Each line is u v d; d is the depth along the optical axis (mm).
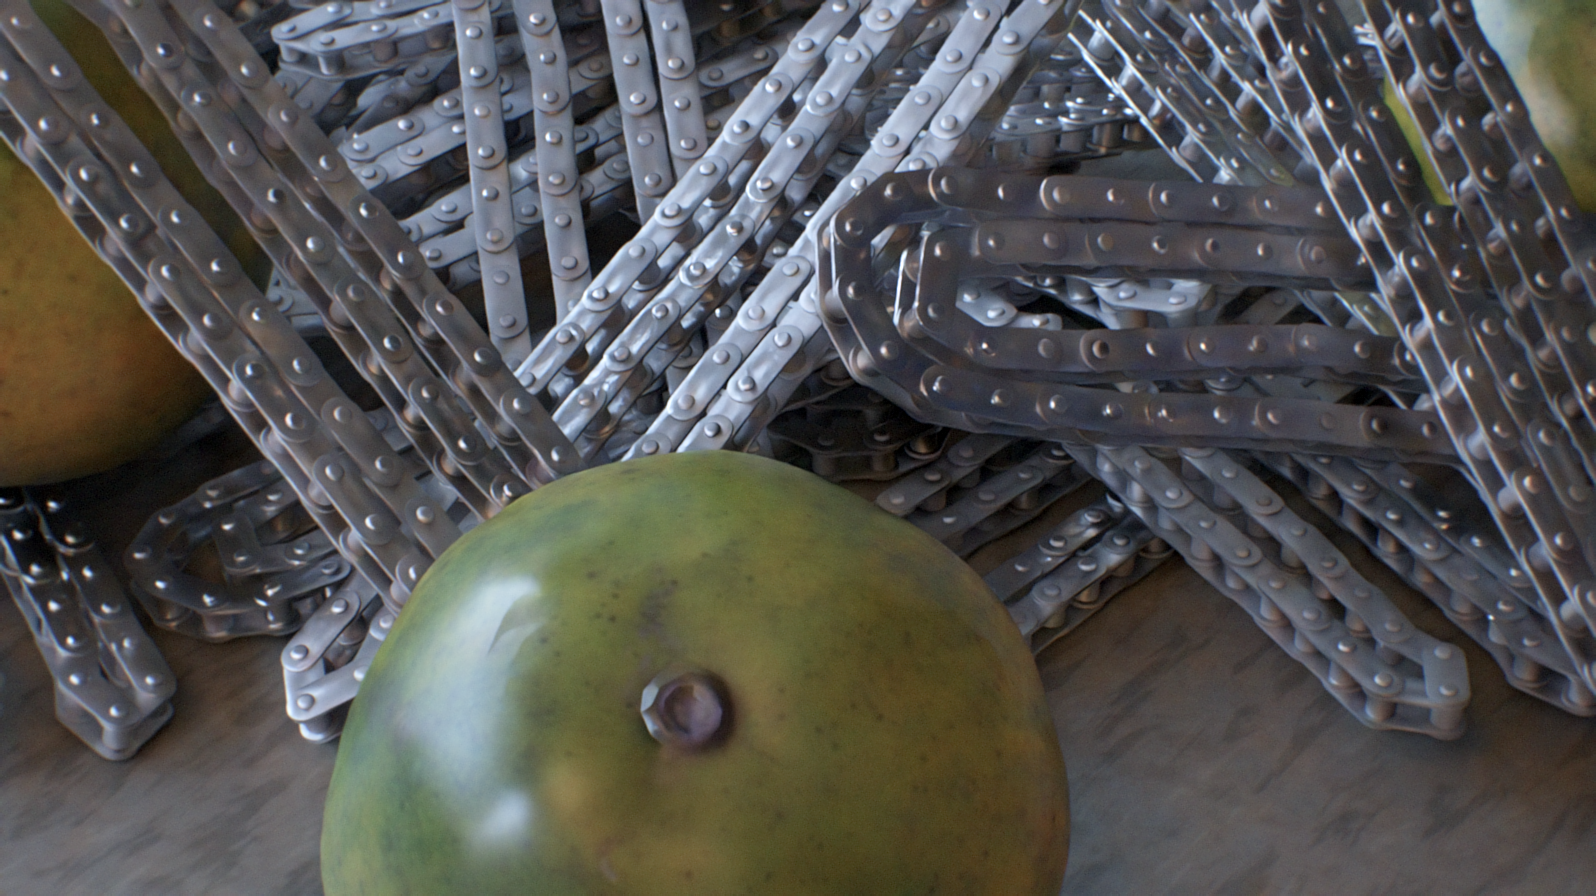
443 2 570
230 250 492
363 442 458
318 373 460
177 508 514
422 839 385
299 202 473
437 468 466
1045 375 463
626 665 384
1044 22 513
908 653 389
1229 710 492
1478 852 468
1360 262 486
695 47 575
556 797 378
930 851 385
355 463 462
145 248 460
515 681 384
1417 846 468
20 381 475
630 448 515
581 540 395
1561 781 480
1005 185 461
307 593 496
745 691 383
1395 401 557
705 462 409
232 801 472
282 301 530
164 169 481
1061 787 403
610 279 506
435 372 560
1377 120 486
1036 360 457
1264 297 569
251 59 482
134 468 536
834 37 523
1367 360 482
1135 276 474
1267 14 487
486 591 394
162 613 501
